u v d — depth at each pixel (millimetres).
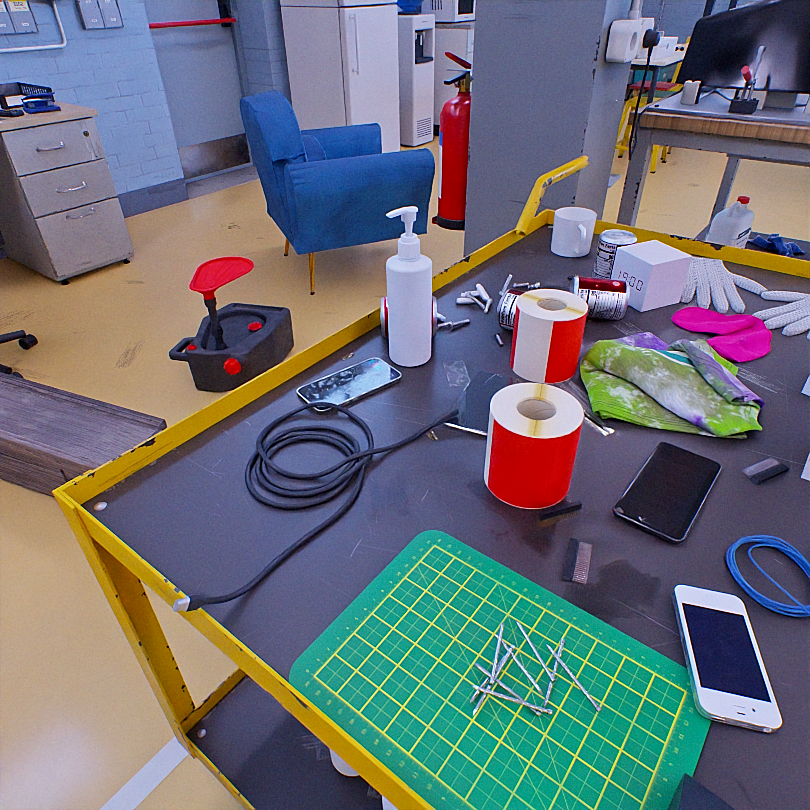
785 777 438
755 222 3554
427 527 640
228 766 948
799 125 1548
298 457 737
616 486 687
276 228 3610
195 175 4427
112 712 1230
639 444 747
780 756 450
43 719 1222
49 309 2753
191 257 3249
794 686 493
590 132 1520
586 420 789
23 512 1699
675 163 4678
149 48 3561
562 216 1271
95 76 3384
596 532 630
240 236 3505
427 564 595
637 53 1453
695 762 444
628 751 451
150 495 686
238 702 1031
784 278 1142
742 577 570
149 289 2918
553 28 1430
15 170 2615
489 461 667
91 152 2831
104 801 1099
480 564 594
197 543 627
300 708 471
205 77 4227
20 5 2983
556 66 1466
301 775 936
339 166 2470
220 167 4570
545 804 423
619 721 469
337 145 3010
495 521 645
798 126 1540
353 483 697
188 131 4265
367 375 873
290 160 2486
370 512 659
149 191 3866
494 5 1489
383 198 2605
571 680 496
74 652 1342
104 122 3505
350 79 4003
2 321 2661
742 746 456
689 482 679
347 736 436
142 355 2402
